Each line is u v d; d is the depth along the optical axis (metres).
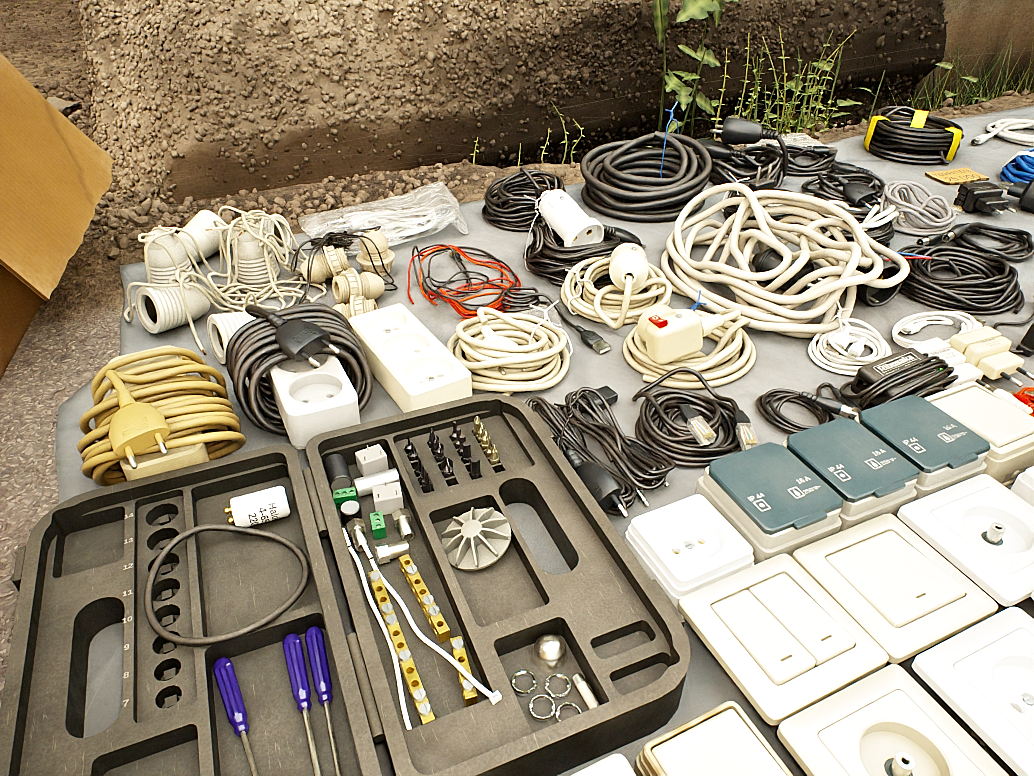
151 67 1.006
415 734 0.356
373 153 1.036
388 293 0.760
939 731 0.348
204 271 0.798
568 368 0.651
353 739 0.354
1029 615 0.440
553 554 0.478
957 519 0.459
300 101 0.975
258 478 0.510
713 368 0.635
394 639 0.407
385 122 1.024
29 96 0.742
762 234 0.748
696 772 0.335
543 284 0.775
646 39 1.233
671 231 0.882
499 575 0.448
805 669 0.375
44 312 0.740
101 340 0.690
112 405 0.508
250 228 0.753
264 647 0.411
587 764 0.369
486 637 0.399
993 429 0.518
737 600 0.411
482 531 0.455
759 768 0.336
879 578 0.421
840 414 0.574
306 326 0.562
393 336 0.633
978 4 1.902
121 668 0.412
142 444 0.472
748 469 0.476
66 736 0.355
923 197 0.918
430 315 0.723
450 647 0.414
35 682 0.378
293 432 0.526
